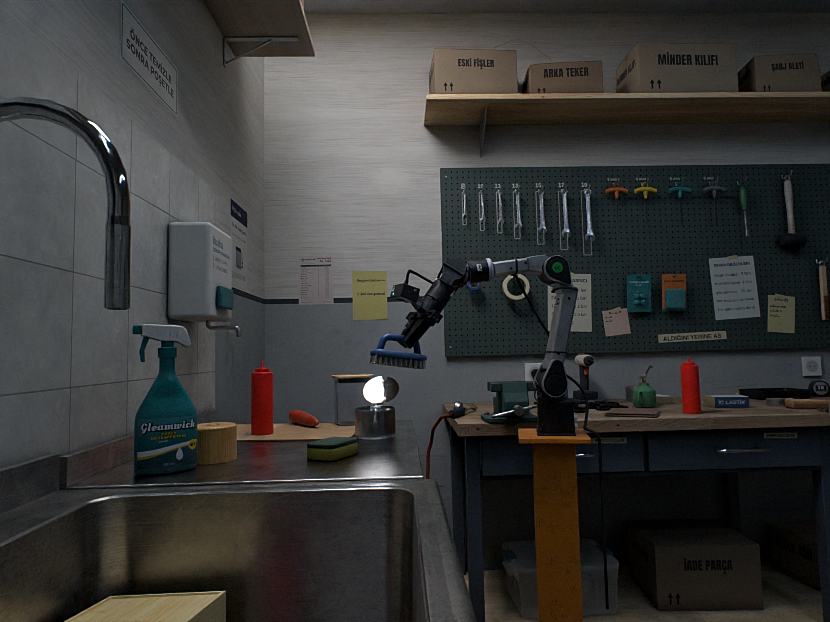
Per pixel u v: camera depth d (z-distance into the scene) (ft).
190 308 4.437
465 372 7.825
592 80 7.406
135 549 2.783
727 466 5.822
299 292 7.828
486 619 6.163
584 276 7.906
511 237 7.917
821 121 8.249
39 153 2.900
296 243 7.885
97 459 3.297
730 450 5.693
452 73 7.321
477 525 5.733
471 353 7.771
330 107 8.053
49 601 2.361
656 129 8.195
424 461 7.712
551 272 4.471
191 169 5.123
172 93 4.707
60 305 3.054
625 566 7.548
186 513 2.811
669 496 7.790
